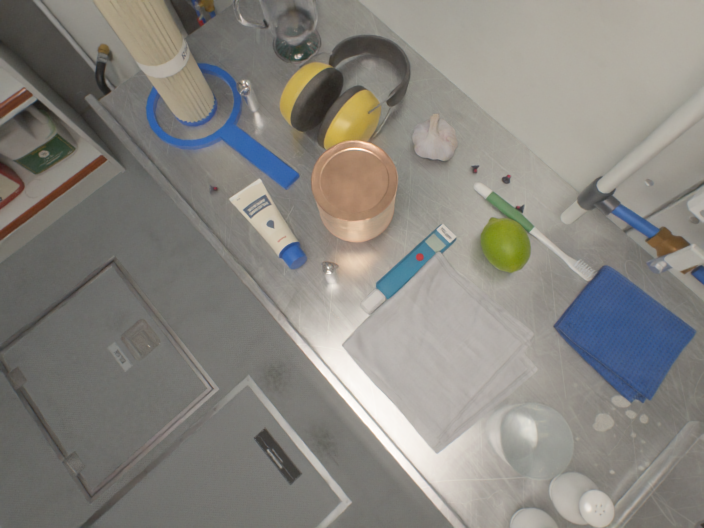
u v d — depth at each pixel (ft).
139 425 4.654
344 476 4.469
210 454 4.551
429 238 1.968
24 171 5.114
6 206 5.005
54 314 4.990
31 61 4.764
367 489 4.432
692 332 1.842
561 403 1.824
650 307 1.875
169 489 4.476
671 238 1.684
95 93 5.564
